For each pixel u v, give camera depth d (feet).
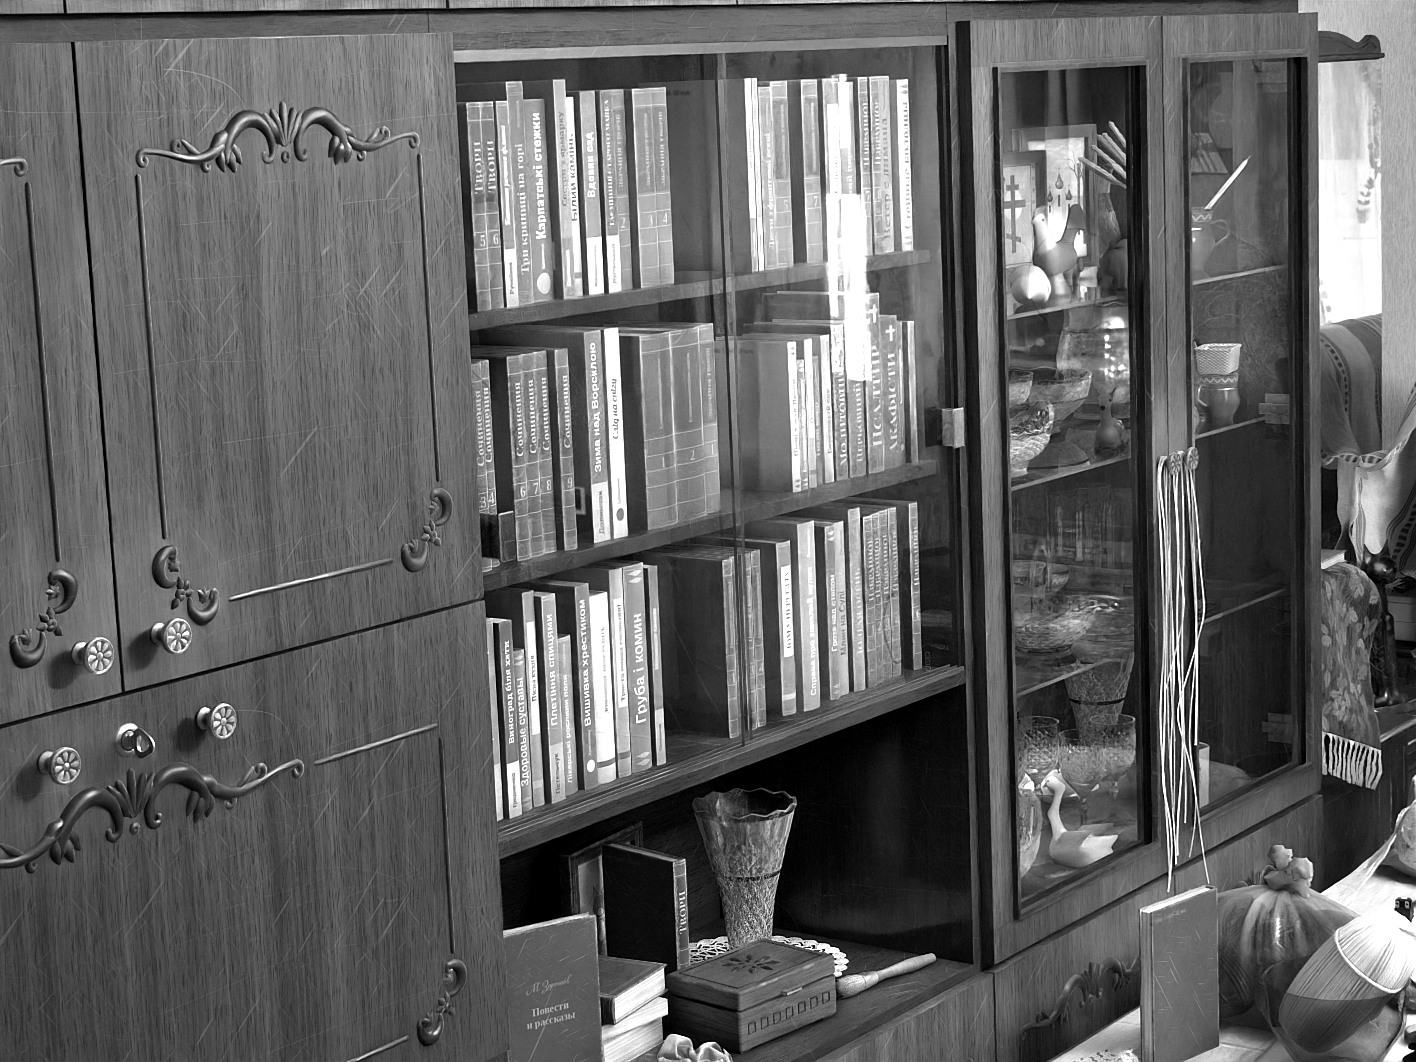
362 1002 8.332
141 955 7.614
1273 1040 11.481
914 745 11.314
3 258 7.087
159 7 7.473
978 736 11.191
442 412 8.446
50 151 7.185
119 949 7.549
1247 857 13.144
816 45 10.014
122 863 7.538
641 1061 10.361
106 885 7.497
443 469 8.467
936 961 11.362
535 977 9.865
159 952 7.667
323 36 7.942
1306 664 13.531
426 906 8.533
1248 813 13.122
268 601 7.913
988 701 11.143
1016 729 11.283
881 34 10.331
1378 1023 11.623
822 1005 10.692
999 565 11.143
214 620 7.751
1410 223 17.790
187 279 7.589
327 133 7.980
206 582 7.718
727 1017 10.384
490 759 8.728
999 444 11.081
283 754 7.999
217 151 7.629
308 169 7.928
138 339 7.464
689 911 11.888
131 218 7.417
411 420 8.339
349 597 8.176
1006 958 11.496
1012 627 11.204
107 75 7.319
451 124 8.395
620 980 10.394
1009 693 11.254
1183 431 12.341
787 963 10.643
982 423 10.968
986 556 11.058
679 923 10.642
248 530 7.833
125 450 7.452
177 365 7.581
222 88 7.646
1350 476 16.405
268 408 7.864
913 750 11.321
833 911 11.695
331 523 8.096
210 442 7.696
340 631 8.155
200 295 7.631
